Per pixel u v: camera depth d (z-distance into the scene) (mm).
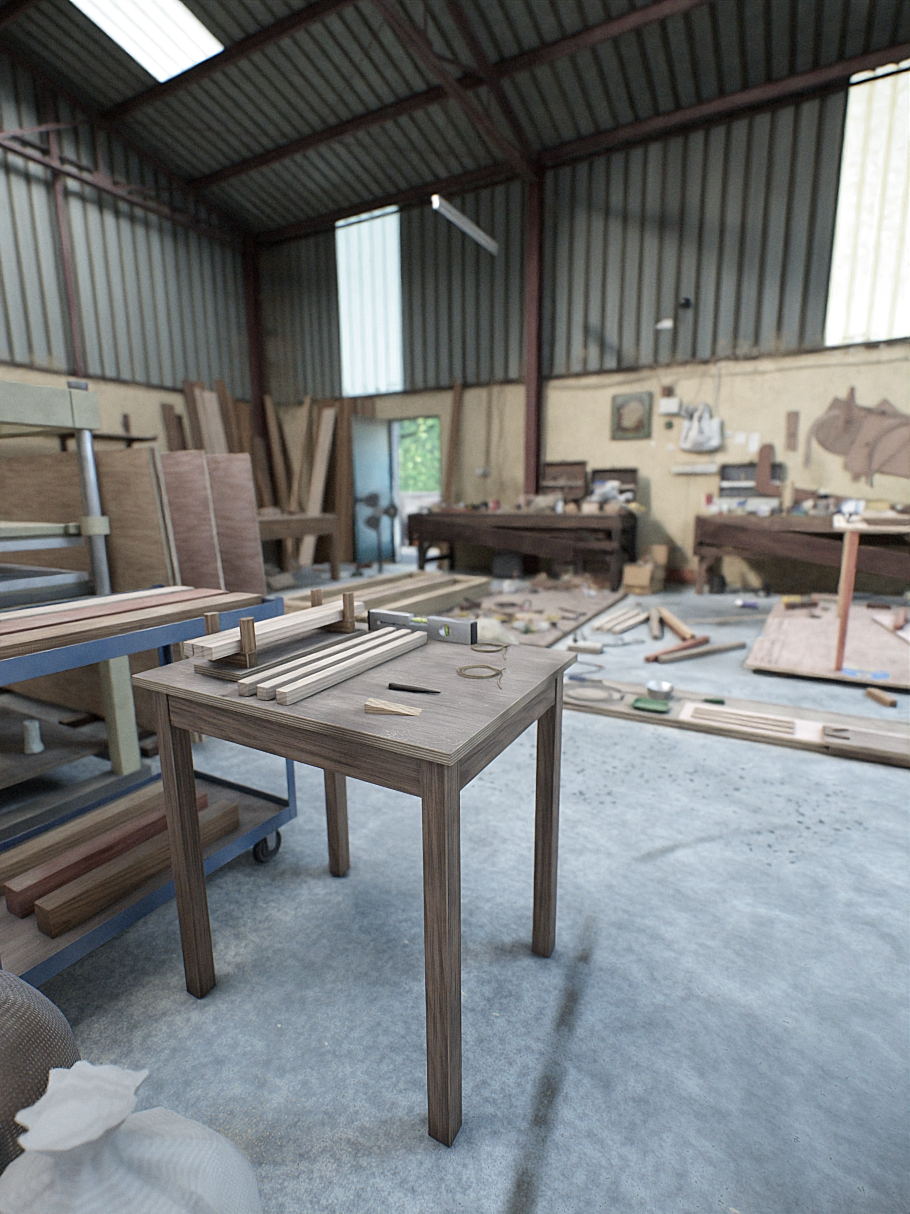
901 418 5891
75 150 7037
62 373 7016
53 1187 577
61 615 1433
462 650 1321
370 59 6098
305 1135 1026
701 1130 1029
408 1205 924
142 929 1514
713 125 6336
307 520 6968
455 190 7832
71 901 1304
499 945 1452
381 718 945
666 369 6880
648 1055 1166
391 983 1342
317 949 1443
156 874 1483
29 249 6686
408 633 1390
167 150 7649
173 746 1183
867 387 6011
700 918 1538
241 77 6444
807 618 4795
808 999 1291
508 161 7225
